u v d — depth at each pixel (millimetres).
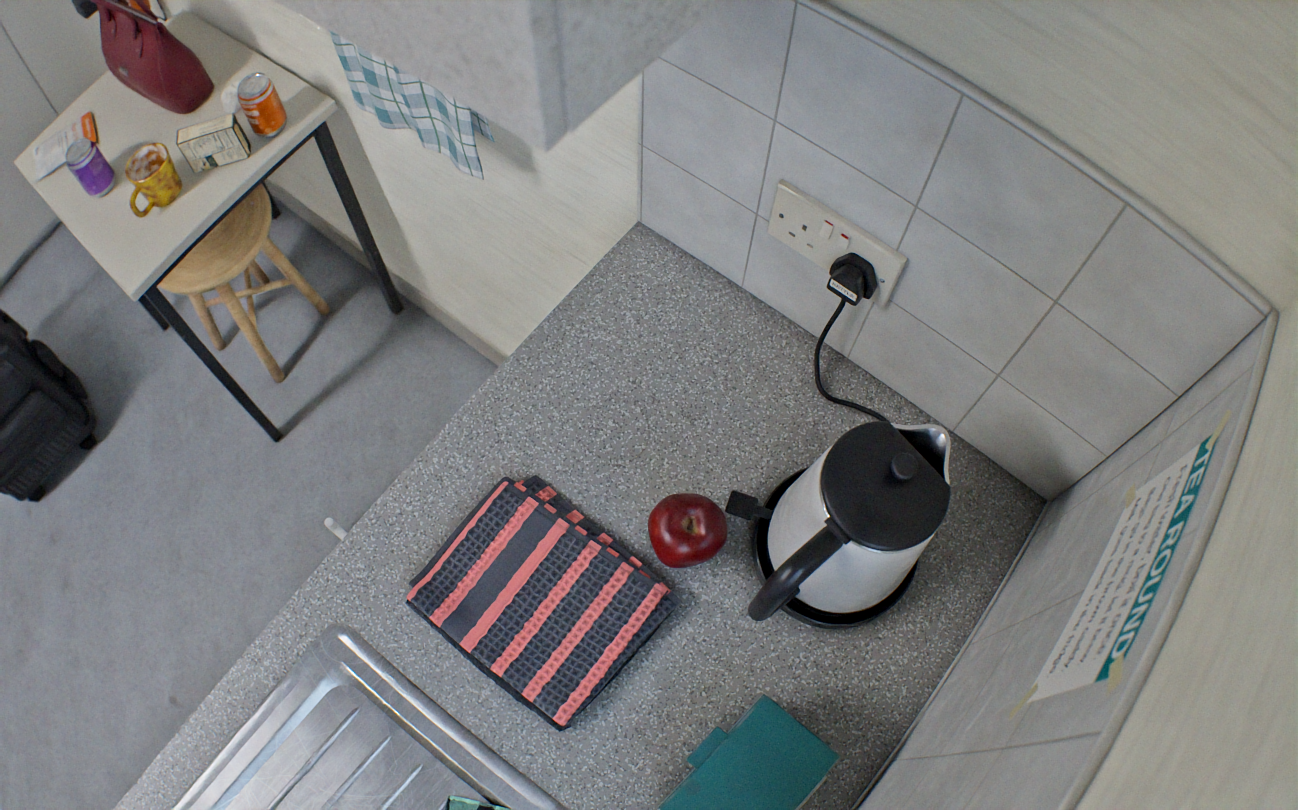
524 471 983
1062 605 665
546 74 424
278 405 2018
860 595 825
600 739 863
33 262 2224
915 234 785
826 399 1013
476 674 892
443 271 1813
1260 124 437
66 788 1616
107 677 1738
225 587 1836
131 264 1316
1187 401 648
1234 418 511
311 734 866
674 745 859
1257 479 434
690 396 1017
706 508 872
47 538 1876
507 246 1484
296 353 2073
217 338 2032
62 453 1866
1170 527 524
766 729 784
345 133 1573
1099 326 694
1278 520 375
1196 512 492
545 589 901
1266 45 391
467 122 1059
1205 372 629
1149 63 477
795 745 777
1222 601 392
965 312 818
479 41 425
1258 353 517
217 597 1826
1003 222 691
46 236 2259
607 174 1091
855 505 731
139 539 1880
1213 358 611
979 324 816
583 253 1313
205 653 1772
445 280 1850
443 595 895
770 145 829
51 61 1872
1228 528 441
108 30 1374
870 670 885
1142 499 623
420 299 2059
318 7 506
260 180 1446
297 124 1423
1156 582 490
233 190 1370
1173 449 618
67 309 2149
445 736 862
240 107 1434
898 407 1008
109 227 1351
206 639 1786
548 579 905
